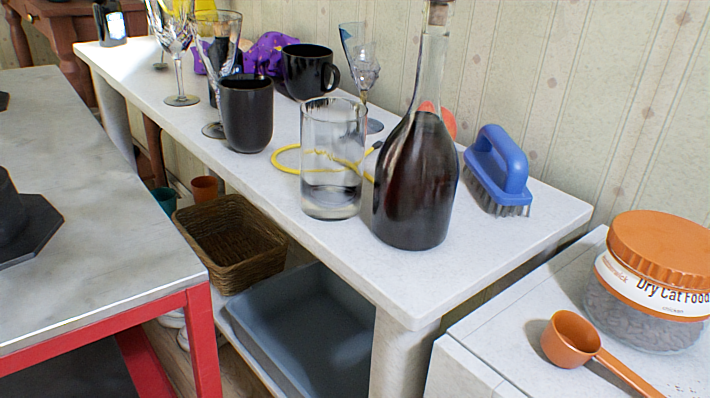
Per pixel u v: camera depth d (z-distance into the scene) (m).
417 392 0.617
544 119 0.720
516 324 0.508
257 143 0.733
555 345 0.451
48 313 0.576
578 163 0.700
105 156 0.909
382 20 0.905
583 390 0.443
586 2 0.629
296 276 1.130
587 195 0.704
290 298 1.143
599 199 0.693
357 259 0.551
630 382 0.432
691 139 0.585
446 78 0.833
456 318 0.991
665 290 0.451
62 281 0.623
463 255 0.569
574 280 0.574
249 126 0.713
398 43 0.892
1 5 2.194
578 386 0.447
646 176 0.636
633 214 0.514
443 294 0.510
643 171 0.637
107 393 1.018
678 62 0.572
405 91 0.914
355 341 1.067
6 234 0.660
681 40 0.564
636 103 0.619
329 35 1.032
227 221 1.425
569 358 0.447
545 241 0.614
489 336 0.492
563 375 0.456
